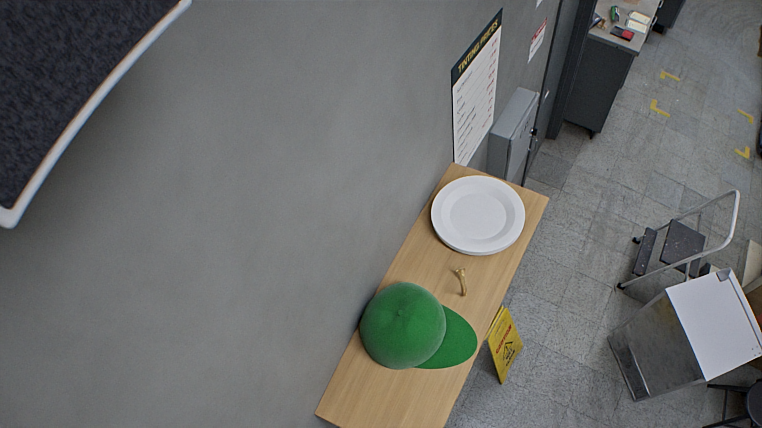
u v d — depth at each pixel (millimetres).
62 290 222
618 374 2546
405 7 430
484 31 691
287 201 449
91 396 284
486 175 938
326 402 851
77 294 237
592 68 2203
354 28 374
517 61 1012
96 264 243
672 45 3088
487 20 679
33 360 217
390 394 853
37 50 87
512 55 943
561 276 2650
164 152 255
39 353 220
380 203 699
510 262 900
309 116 400
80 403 274
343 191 561
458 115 819
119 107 199
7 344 192
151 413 372
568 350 2570
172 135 254
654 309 1897
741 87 3014
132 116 212
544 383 2537
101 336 275
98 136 196
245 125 322
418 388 855
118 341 296
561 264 2664
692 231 2218
